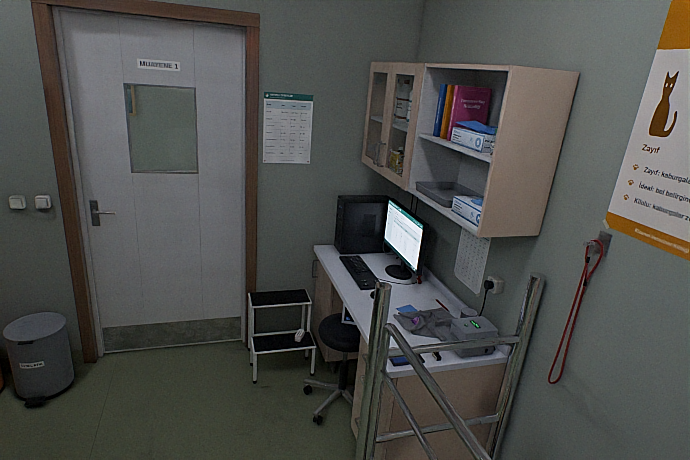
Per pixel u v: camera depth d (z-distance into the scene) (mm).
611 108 1446
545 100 1550
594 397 1541
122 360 2900
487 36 2067
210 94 2560
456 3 2311
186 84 2506
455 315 2262
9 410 2431
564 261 1655
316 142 2764
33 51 2187
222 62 2519
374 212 2828
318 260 2991
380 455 1975
